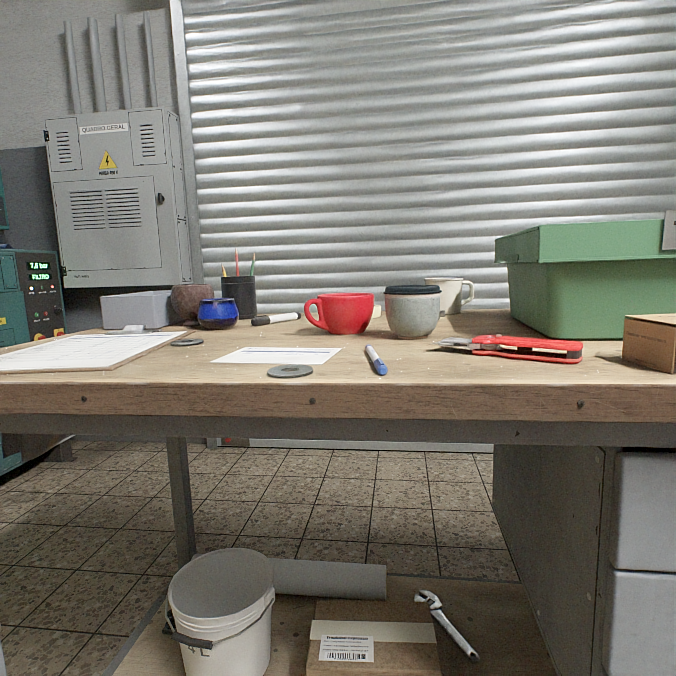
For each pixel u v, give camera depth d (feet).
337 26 7.080
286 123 7.427
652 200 6.843
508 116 6.947
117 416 1.764
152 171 7.333
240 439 8.426
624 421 1.370
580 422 1.517
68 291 8.707
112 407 1.612
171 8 7.333
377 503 6.360
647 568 1.535
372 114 7.227
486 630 3.258
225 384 1.537
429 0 6.853
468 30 6.832
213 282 8.040
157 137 7.228
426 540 5.472
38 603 4.644
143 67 7.809
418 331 2.222
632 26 6.514
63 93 8.085
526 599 3.542
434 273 7.479
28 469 7.888
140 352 2.109
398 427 1.610
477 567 4.957
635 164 6.810
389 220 7.443
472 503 6.273
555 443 1.540
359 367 1.690
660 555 1.522
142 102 7.911
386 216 7.432
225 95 7.497
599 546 1.656
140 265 7.624
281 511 6.239
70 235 7.716
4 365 1.894
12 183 8.508
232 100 7.480
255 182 7.657
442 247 7.387
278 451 8.288
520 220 7.171
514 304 2.820
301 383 1.500
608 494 1.582
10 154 8.419
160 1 7.591
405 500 6.415
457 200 7.241
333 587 3.539
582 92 6.752
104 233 7.623
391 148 7.256
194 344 2.322
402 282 7.580
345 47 7.148
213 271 8.009
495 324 2.707
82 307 8.721
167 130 7.232
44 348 2.301
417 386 1.442
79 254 7.750
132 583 4.894
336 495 6.622
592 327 2.041
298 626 3.354
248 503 6.483
